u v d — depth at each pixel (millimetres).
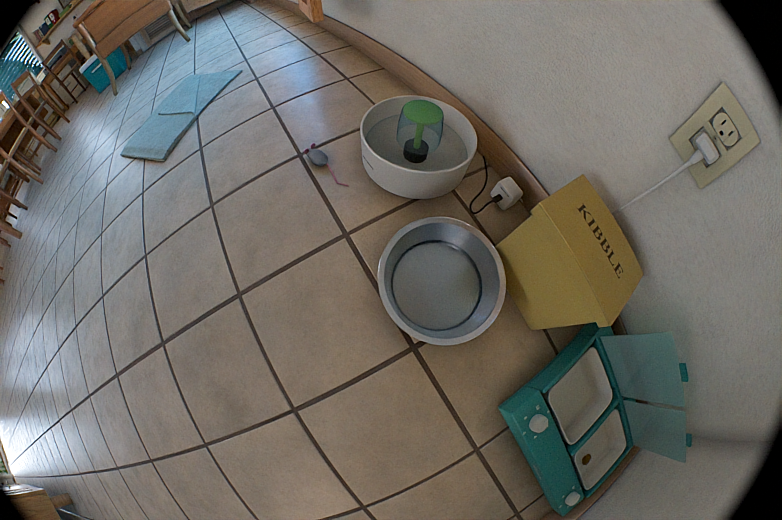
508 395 324
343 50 574
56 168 574
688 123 81
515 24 204
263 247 392
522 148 359
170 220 412
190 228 405
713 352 105
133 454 263
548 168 331
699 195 105
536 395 277
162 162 463
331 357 345
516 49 237
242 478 280
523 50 229
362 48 553
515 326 354
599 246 208
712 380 98
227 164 446
